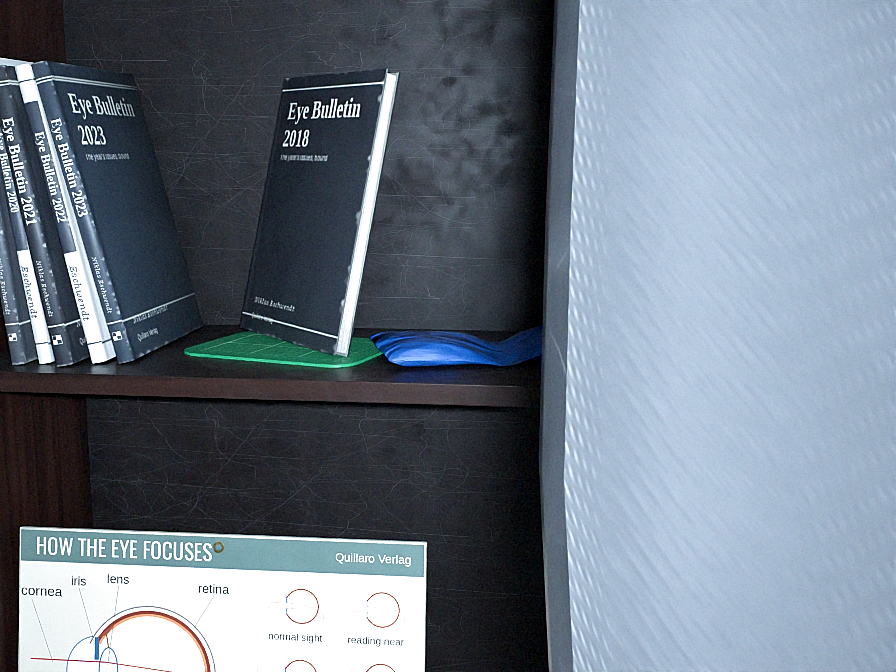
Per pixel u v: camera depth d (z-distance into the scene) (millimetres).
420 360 935
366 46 1109
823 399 173
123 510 1232
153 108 1147
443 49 1101
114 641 1042
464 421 1166
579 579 180
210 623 1033
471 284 1139
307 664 1024
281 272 1066
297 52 1119
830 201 178
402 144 1122
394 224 1138
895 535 176
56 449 1147
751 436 169
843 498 173
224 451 1205
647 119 178
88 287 959
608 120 182
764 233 174
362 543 1016
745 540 168
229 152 1146
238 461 1205
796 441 170
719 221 173
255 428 1196
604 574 174
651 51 179
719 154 174
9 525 1054
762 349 171
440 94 1109
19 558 1051
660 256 174
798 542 169
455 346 960
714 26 176
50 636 1049
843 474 173
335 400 903
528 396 882
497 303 1139
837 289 177
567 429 185
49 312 944
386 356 949
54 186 942
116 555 1041
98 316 969
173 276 1097
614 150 180
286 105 1100
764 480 169
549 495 189
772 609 168
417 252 1140
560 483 186
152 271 1049
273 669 1027
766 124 176
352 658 1019
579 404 182
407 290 1148
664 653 168
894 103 185
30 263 952
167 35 1132
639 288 175
